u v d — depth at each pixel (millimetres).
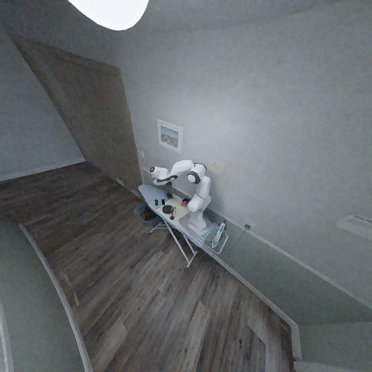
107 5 342
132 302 1590
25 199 2603
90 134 2662
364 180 746
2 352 775
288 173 892
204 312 1577
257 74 771
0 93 2541
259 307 1672
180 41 935
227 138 1013
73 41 1610
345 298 1112
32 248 1858
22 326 941
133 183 2615
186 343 1428
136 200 2745
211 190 1373
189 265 1892
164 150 1532
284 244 1168
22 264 1387
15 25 2183
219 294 1700
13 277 1159
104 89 1708
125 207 2583
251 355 1439
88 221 2309
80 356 1301
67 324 1375
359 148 705
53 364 991
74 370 1146
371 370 1037
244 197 1170
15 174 2986
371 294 1005
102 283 1702
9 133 2735
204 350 1414
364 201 784
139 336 1436
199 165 1031
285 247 1177
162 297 1630
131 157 2127
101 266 1827
